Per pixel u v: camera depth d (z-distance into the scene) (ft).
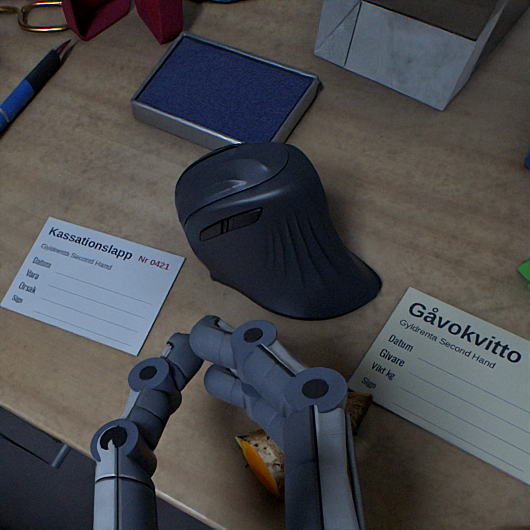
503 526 0.623
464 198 0.747
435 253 0.732
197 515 0.688
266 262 0.671
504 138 0.763
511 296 0.698
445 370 0.680
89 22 0.957
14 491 4.082
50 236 0.840
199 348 0.467
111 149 0.876
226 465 0.697
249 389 0.483
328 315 0.716
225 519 0.678
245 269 0.700
